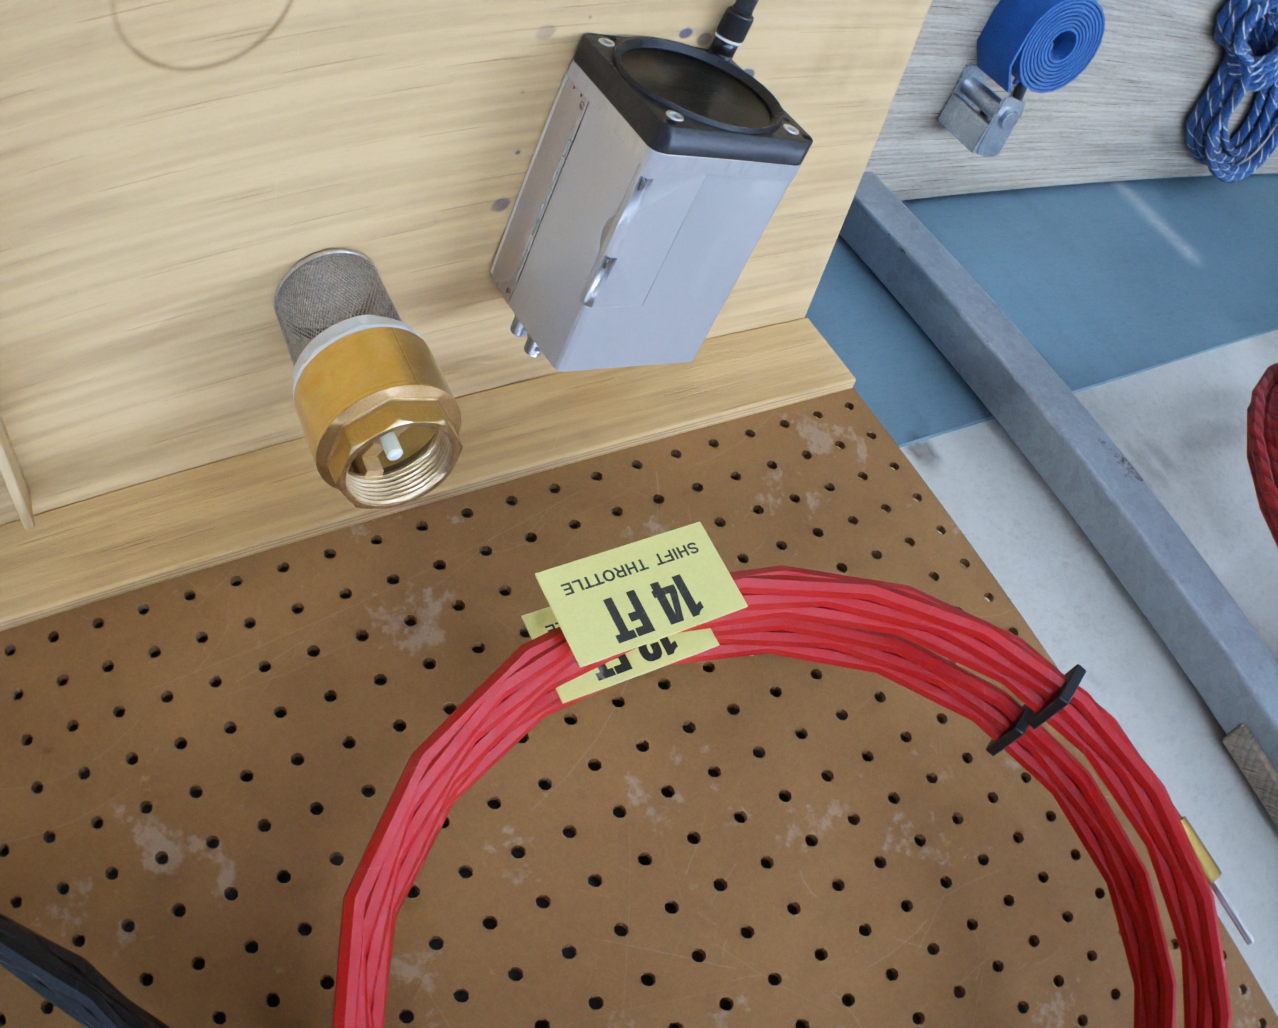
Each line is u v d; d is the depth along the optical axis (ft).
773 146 1.378
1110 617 2.052
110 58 1.046
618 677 1.422
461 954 1.339
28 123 1.045
